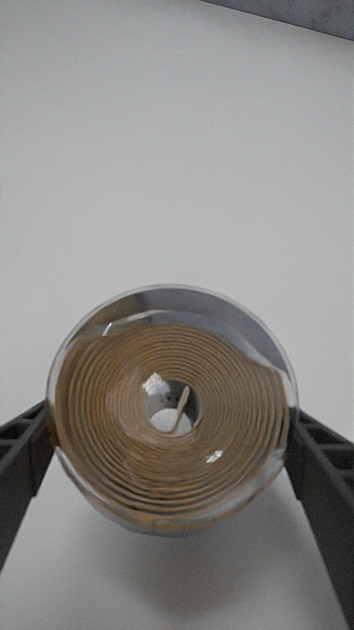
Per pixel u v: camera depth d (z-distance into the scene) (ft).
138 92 1.261
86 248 0.852
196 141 1.071
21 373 0.681
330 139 1.036
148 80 1.307
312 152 1.007
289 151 1.016
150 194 0.948
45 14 1.769
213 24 1.564
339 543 0.282
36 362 0.692
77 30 1.623
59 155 1.074
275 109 1.144
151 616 0.471
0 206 0.959
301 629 0.455
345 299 0.728
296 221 0.860
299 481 0.364
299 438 0.371
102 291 0.778
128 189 0.965
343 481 0.296
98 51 1.478
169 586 0.488
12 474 0.317
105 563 0.507
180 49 1.439
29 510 0.550
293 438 0.380
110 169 1.020
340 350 0.667
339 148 1.010
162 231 0.868
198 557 0.504
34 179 1.016
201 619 0.466
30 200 0.965
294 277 0.767
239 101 1.185
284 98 1.179
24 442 0.346
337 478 0.300
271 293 0.748
